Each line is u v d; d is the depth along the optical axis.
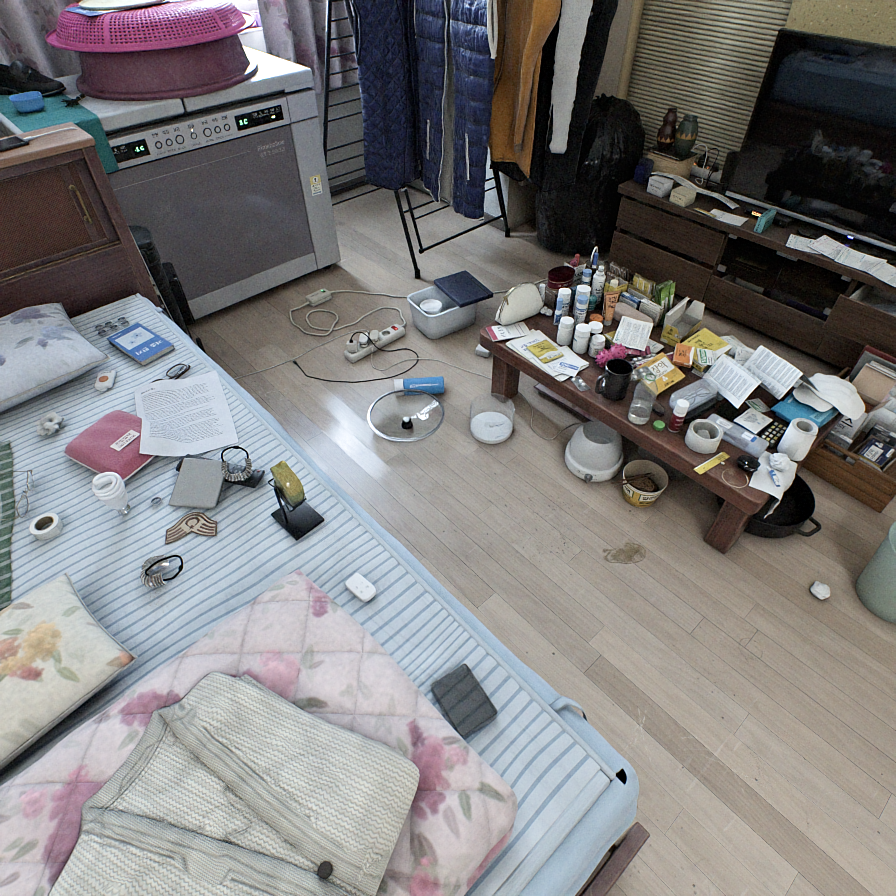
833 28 2.124
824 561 1.733
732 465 1.573
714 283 2.545
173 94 2.078
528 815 0.821
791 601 1.642
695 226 2.482
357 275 2.936
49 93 2.112
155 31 1.956
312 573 1.103
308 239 2.783
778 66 2.097
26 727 0.848
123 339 1.612
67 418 1.417
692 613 1.621
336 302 2.762
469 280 2.586
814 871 1.205
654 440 1.646
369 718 0.757
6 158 1.464
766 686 1.476
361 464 2.031
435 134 2.328
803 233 2.260
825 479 1.950
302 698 0.777
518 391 2.290
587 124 2.662
